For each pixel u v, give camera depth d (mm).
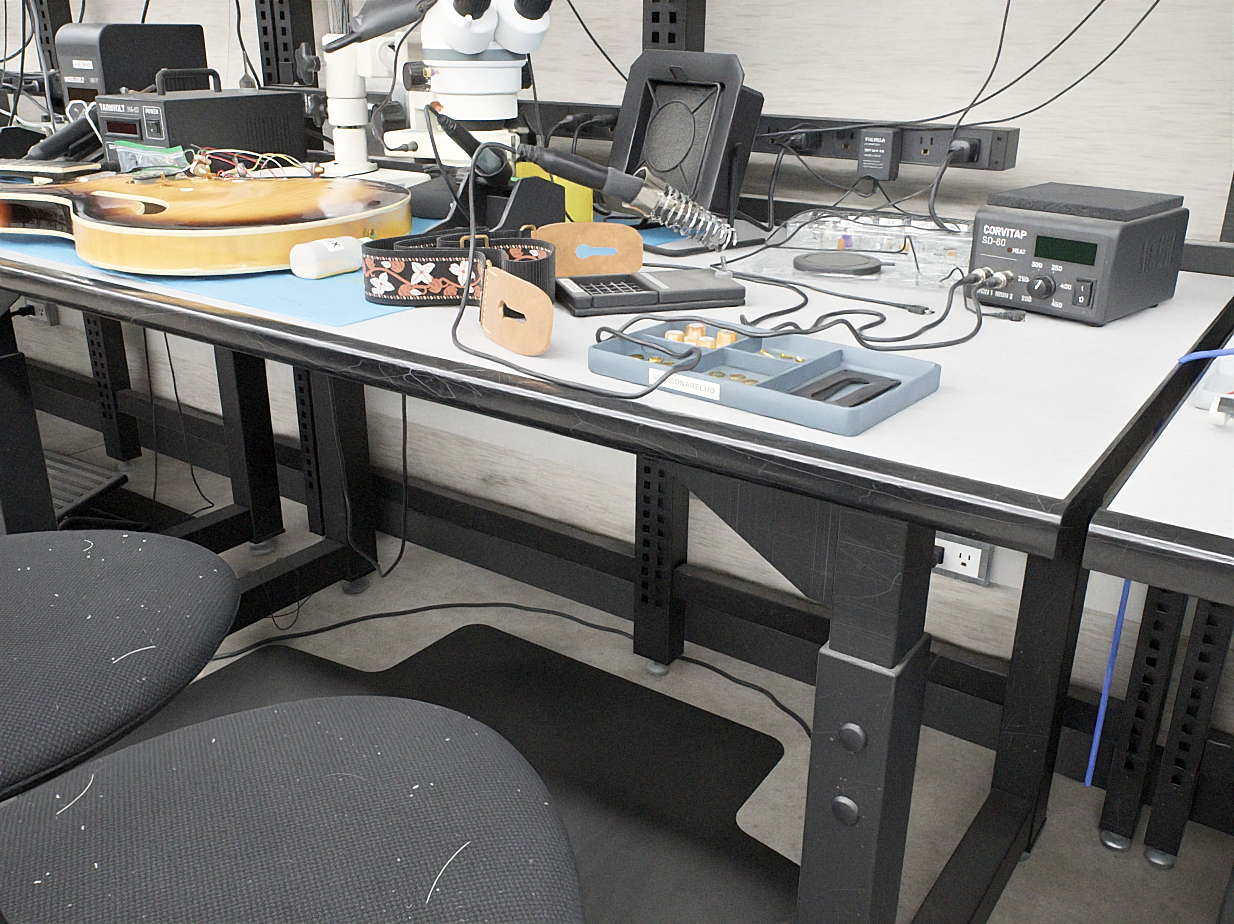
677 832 1507
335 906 722
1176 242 1014
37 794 851
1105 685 991
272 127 1714
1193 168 1308
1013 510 618
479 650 1940
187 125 1588
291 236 1124
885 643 774
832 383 785
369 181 1409
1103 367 859
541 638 1985
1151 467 664
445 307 1022
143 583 1146
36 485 1554
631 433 758
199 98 1596
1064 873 1444
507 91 1249
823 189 1582
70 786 851
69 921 709
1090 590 1508
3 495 1518
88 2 2440
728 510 821
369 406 2262
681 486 1743
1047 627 1325
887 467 663
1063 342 926
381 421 2288
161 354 2685
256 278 1121
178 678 1054
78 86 1816
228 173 1369
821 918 877
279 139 1730
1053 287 974
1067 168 1387
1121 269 949
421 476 2267
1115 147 1349
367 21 1286
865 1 1470
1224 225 1186
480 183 1220
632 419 755
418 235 1074
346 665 1897
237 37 2195
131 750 900
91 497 2281
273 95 1704
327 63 1581
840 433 708
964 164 1278
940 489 641
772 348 879
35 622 1059
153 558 1204
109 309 1091
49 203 1232
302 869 752
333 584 2169
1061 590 1301
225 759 867
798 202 1432
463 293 1019
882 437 709
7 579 1136
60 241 1299
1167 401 847
